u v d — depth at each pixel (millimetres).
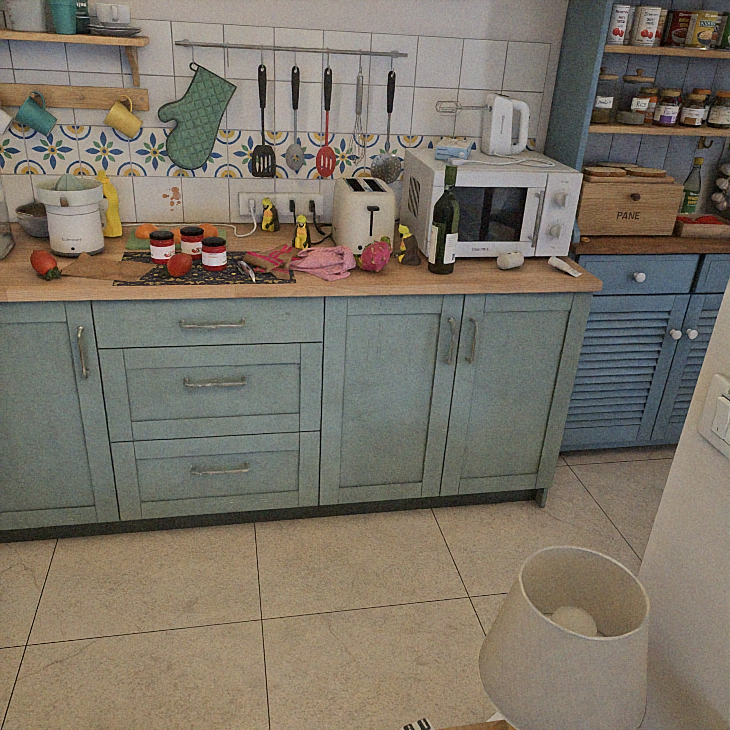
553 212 2096
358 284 1881
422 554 2189
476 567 2150
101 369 1862
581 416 2572
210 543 2178
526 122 2231
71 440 1947
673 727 911
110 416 1930
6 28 1969
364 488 2217
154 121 2152
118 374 1878
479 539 2267
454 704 1716
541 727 811
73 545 2136
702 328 2497
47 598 1943
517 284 1966
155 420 1966
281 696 1709
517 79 2307
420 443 2187
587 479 2604
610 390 2550
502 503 2444
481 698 1736
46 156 2137
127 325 1821
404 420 2135
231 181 2278
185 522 2222
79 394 1883
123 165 2191
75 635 1836
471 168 2021
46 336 1799
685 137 2502
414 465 2222
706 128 2284
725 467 796
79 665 1755
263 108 2140
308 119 2237
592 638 764
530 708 814
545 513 2408
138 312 1811
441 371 2073
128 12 1918
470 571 2133
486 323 2035
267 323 1895
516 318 2047
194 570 2071
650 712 961
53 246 1928
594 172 2267
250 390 1985
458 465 2249
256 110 2194
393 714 1682
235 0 2055
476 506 2420
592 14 2084
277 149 2259
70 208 1866
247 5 2067
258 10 2078
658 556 929
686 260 2345
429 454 2206
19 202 2183
